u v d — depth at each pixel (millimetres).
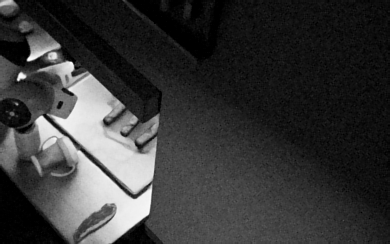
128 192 1530
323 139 804
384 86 670
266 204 1015
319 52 719
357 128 741
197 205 1232
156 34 985
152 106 1098
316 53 724
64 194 1504
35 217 2501
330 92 743
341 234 894
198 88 977
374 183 774
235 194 1080
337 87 729
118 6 1031
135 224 1477
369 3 624
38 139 1500
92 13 1120
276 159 917
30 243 2426
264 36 780
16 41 1175
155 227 1499
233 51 850
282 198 965
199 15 834
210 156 1073
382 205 785
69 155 1497
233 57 857
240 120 934
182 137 1116
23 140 1464
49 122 1636
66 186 1519
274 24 753
